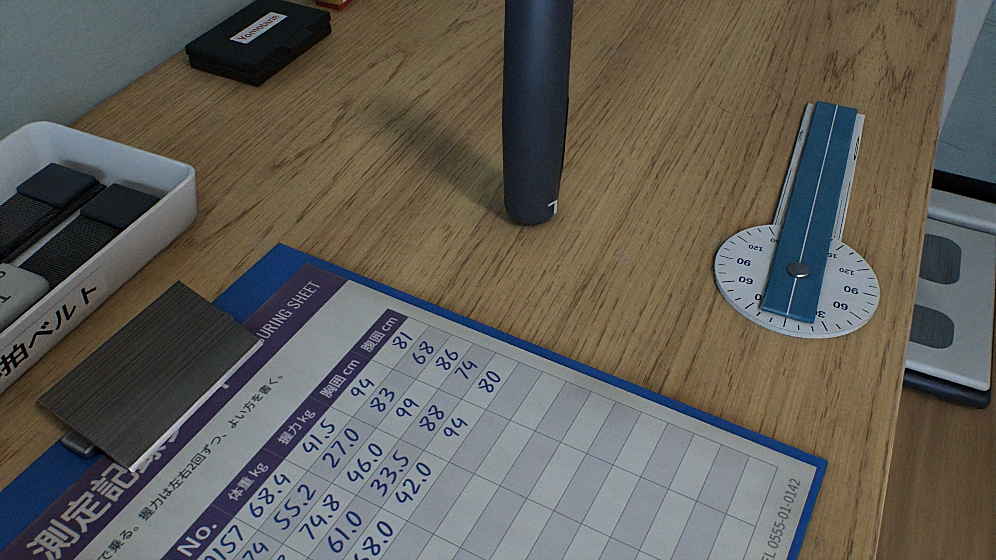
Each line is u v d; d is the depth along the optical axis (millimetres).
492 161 570
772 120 610
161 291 478
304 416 411
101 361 410
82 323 459
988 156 1644
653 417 413
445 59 668
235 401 418
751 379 436
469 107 618
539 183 493
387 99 625
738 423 415
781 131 600
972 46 1407
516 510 375
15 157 531
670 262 500
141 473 387
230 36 653
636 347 451
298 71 653
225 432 404
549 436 404
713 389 431
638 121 607
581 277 489
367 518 372
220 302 468
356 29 703
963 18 1384
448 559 358
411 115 610
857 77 655
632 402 420
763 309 465
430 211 531
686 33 703
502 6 735
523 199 502
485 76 650
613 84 643
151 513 372
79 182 522
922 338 1364
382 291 475
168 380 415
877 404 425
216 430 405
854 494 387
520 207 507
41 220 506
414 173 560
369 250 504
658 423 410
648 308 472
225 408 414
